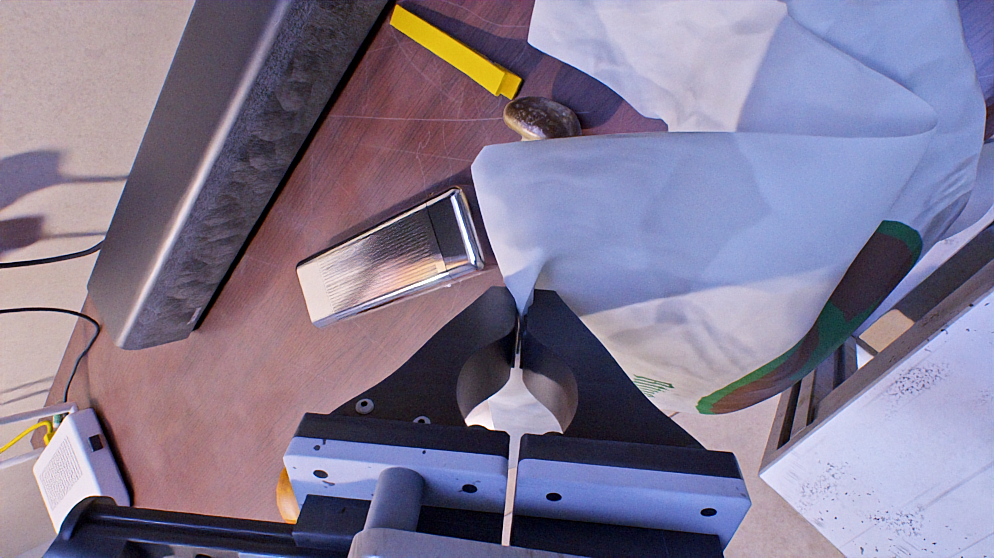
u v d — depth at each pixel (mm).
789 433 356
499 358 150
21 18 384
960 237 511
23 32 392
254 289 447
